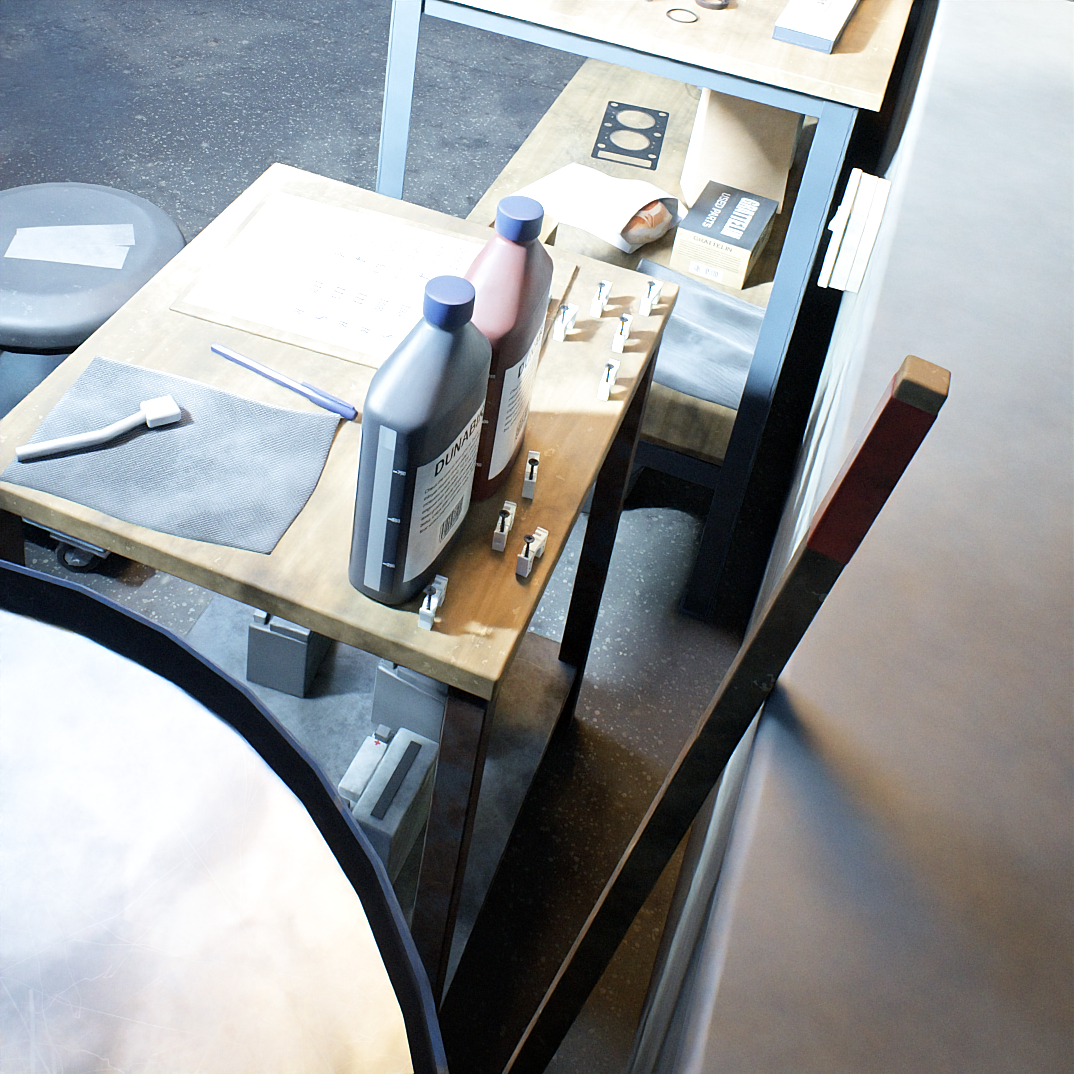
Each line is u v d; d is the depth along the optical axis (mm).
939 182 1063
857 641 675
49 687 649
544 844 1563
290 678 1535
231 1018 536
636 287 1352
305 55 3103
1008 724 644
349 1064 526
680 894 1244
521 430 1110
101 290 1679
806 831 587
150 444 1102
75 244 1743
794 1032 518
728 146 2171
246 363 1186
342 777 1472
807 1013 524
